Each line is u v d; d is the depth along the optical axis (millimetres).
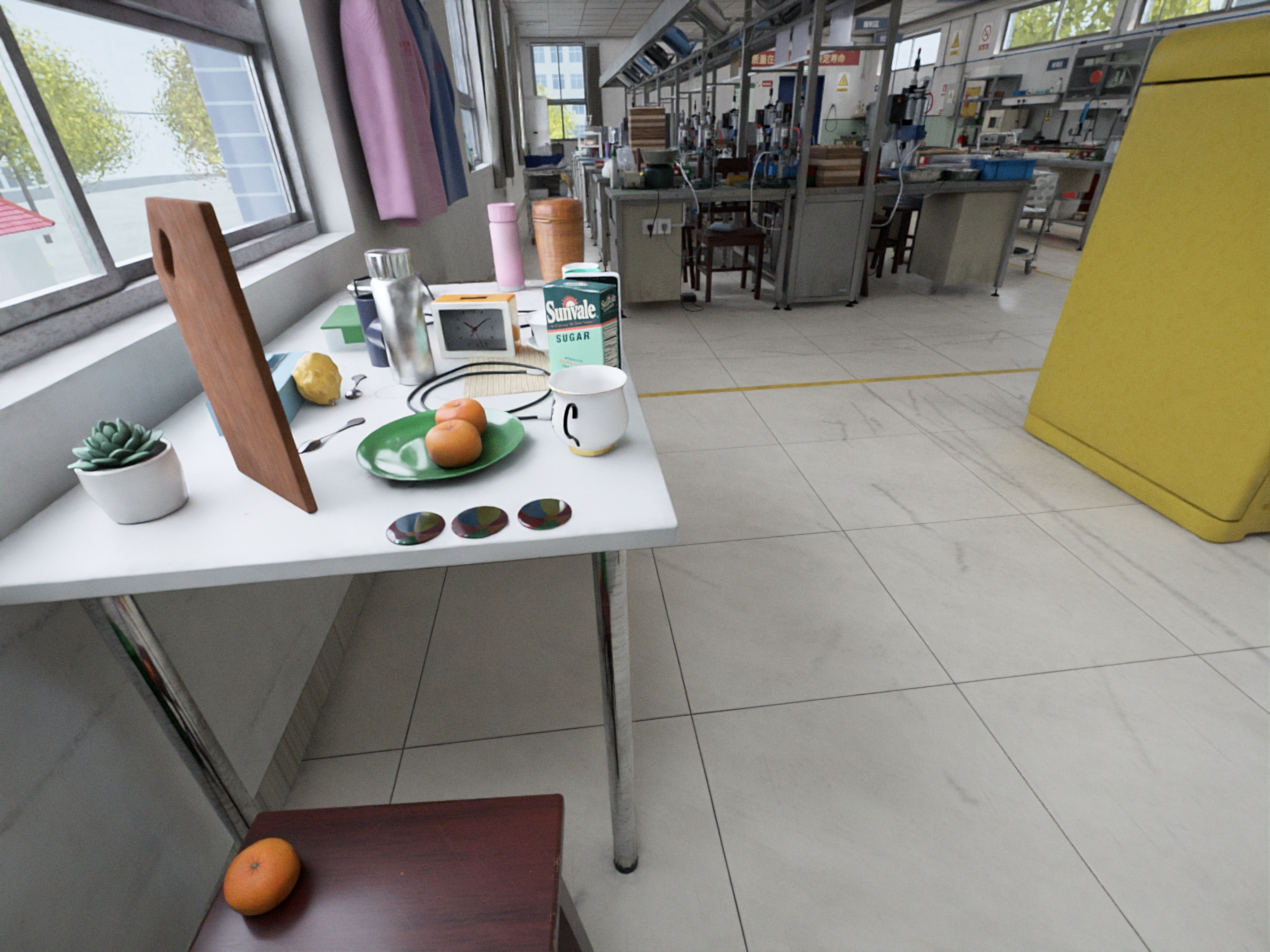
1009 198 4010
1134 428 1945
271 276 1244
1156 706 1275
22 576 551
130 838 761
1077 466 2166
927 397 2741
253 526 614
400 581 1687
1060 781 1135
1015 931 927
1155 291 1845
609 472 696
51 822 655
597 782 1153
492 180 5671
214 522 622
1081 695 1304
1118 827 1059
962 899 966
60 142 861
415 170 1989
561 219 1290
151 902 787
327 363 866
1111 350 2006
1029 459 2218
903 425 2491
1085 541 1780
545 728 1260
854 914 951
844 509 1955
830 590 1616
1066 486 2049
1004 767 1162
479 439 702
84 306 869
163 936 803
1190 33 1712
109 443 588
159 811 814
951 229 4126
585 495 653
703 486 2100
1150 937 916
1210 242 1682
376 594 1641
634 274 3922
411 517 614
